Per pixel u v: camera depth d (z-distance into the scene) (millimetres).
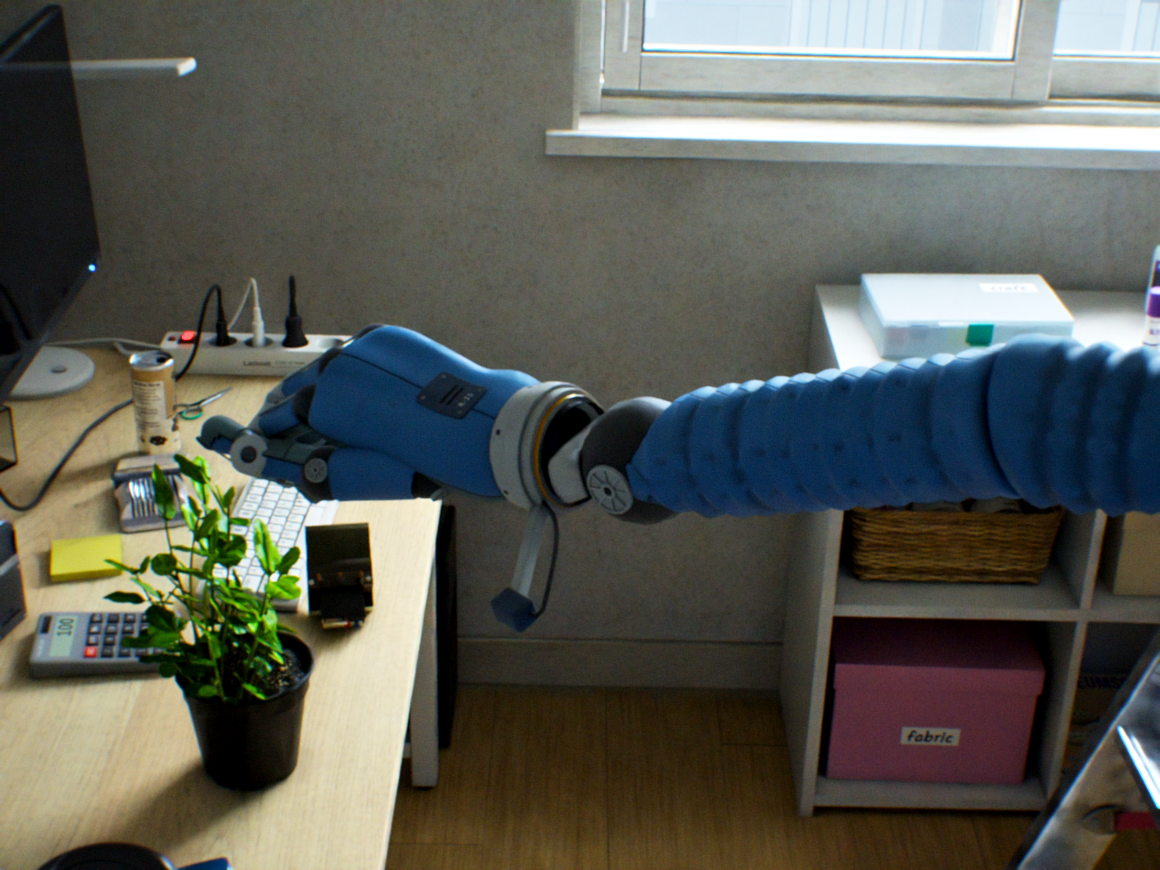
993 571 2698
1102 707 2955
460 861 2673
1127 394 885
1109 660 3056
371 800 1648
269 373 2468
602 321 2794
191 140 2663
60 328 2800
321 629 1903
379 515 2127
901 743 2778
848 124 2714
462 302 2779
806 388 1023
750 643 3058
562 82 2622
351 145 2666
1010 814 2805
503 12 2576
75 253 2138
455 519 2889
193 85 2625
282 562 1511
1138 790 2170
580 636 3057
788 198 2702
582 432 1175
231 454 1252
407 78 2620
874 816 2792
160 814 1622
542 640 3052
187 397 2403
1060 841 2201
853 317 2634
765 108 2732
